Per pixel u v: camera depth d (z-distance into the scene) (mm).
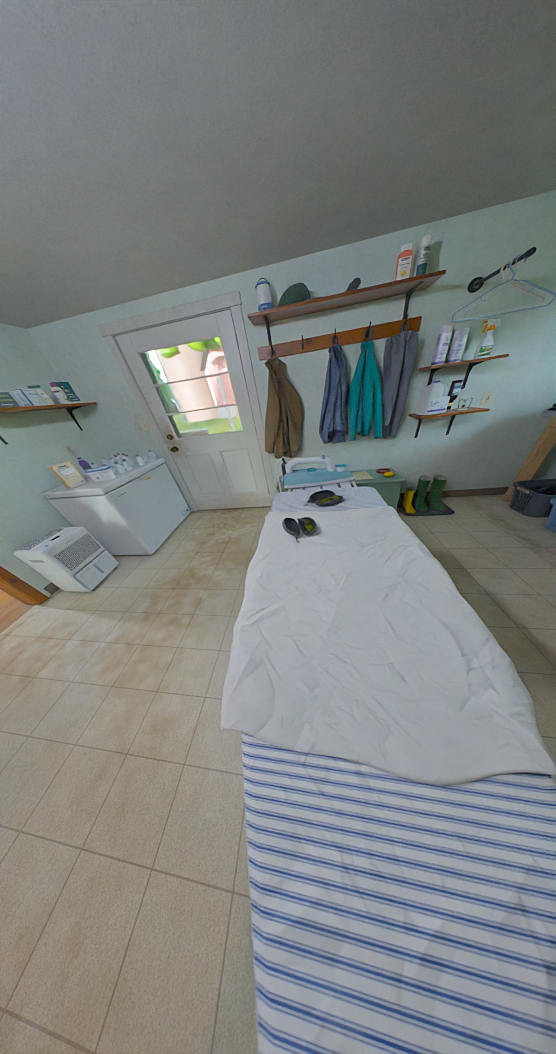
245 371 1753
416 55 563
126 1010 503
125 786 807
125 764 858
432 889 188
